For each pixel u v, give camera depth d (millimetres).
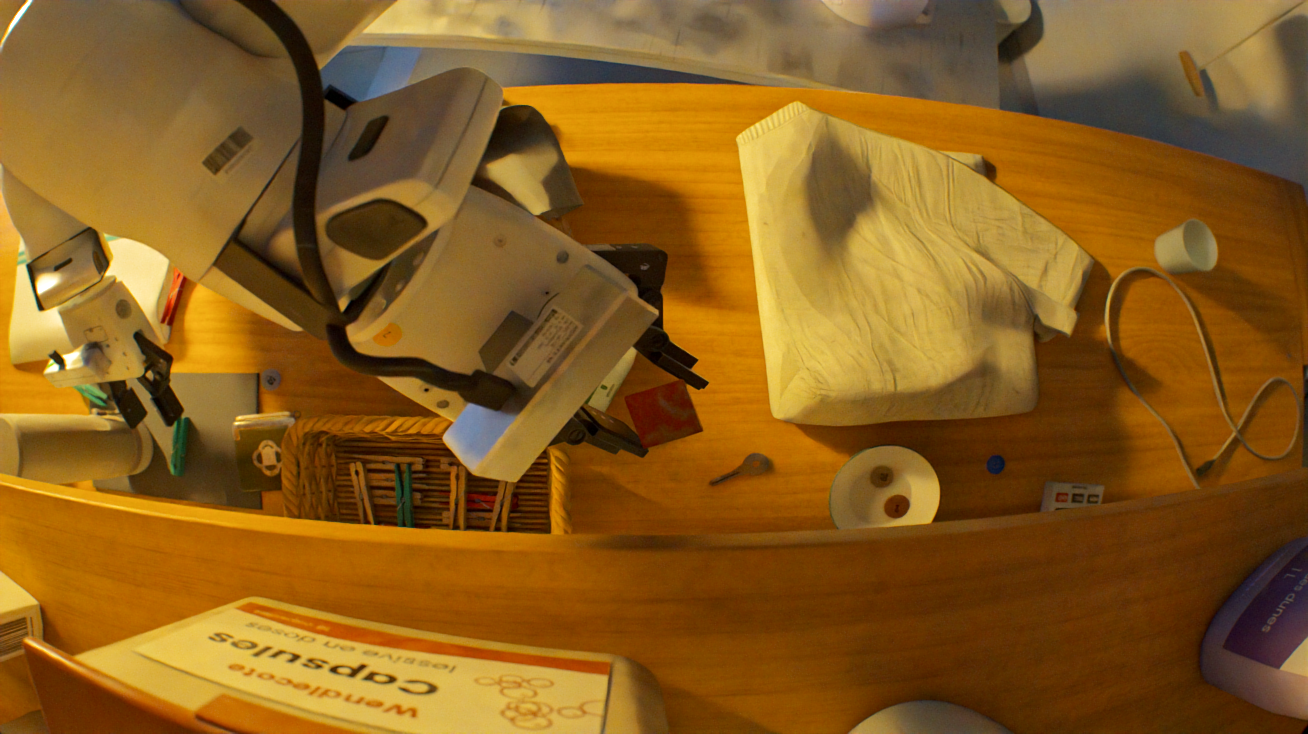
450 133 181
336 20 190
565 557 216
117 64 137
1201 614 214
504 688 165
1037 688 212
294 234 181
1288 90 628
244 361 619
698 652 214
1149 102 1041
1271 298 635
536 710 152
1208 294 634
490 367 256
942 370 544
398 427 545
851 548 217
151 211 169
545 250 267
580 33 744
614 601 215
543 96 642
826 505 613
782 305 565
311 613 203
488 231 251
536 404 236
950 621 215
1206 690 211
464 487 588
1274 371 627
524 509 607
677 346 344
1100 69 1188
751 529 611
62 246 420
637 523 611
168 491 603
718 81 1247
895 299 572
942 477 616
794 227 569
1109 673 213
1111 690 212
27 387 614
